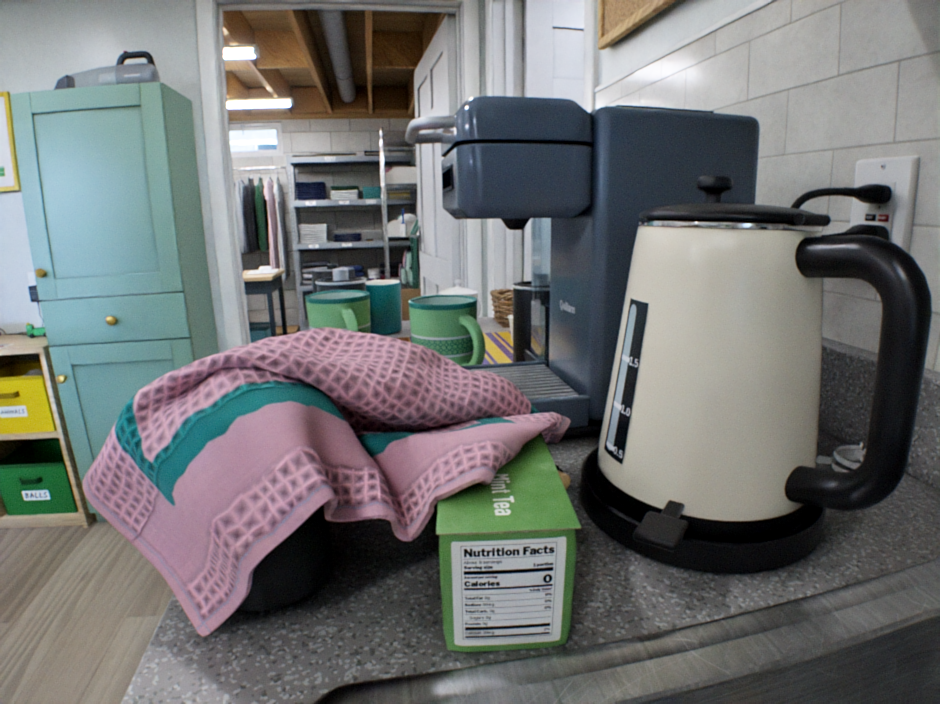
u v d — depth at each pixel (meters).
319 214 5.444
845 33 0.467
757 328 0.292
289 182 4.861
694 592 0.298
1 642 1.293
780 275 0.287
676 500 0.323
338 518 0.259
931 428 0.394
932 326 0.415
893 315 0.241
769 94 0.588
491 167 0.429
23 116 1.506
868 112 0.457
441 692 0.232
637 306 0.339
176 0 1.775
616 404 0.361
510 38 1.934
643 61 0.884
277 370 0.273
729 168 0.467
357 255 5.628
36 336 1.872
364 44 3.820
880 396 0.253
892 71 0.424
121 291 1.713
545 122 0.427
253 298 5.540
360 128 5.294
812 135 0.531
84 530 1.880
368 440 0.311
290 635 0.270
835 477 0.285
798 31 0.528
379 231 5.605
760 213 0.283
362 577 0.319
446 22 2.093
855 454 0.447
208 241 2.031
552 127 0.430
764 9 0.573
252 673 0.243
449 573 0.245
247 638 0.266
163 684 0.233
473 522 0.247
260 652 0.257
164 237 1.697
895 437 0.249
